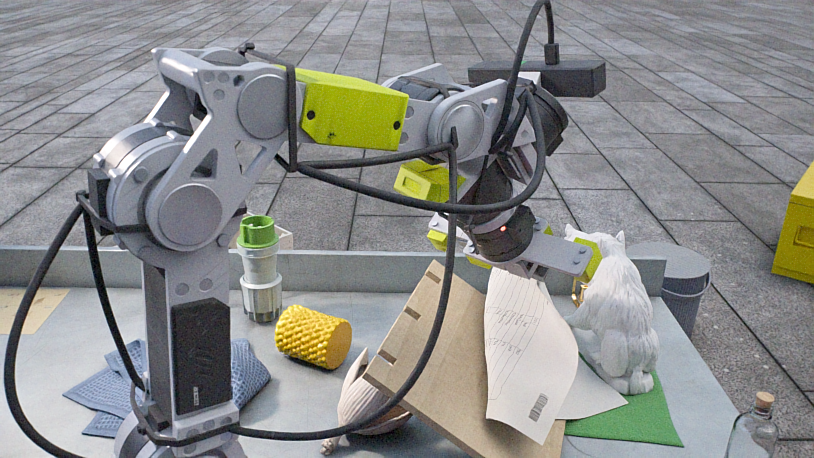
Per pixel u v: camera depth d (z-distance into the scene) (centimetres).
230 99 38.6
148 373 48.7
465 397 68.5
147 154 38.2
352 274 100.4
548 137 56.8
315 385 80.8
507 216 57.3
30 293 39.0
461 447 64.0
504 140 50.0
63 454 39.0
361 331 91.7
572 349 71.2
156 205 38.1
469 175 53.1
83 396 77.6
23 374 81.6
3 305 95.9
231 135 39.3
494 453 64.7
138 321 92.9
